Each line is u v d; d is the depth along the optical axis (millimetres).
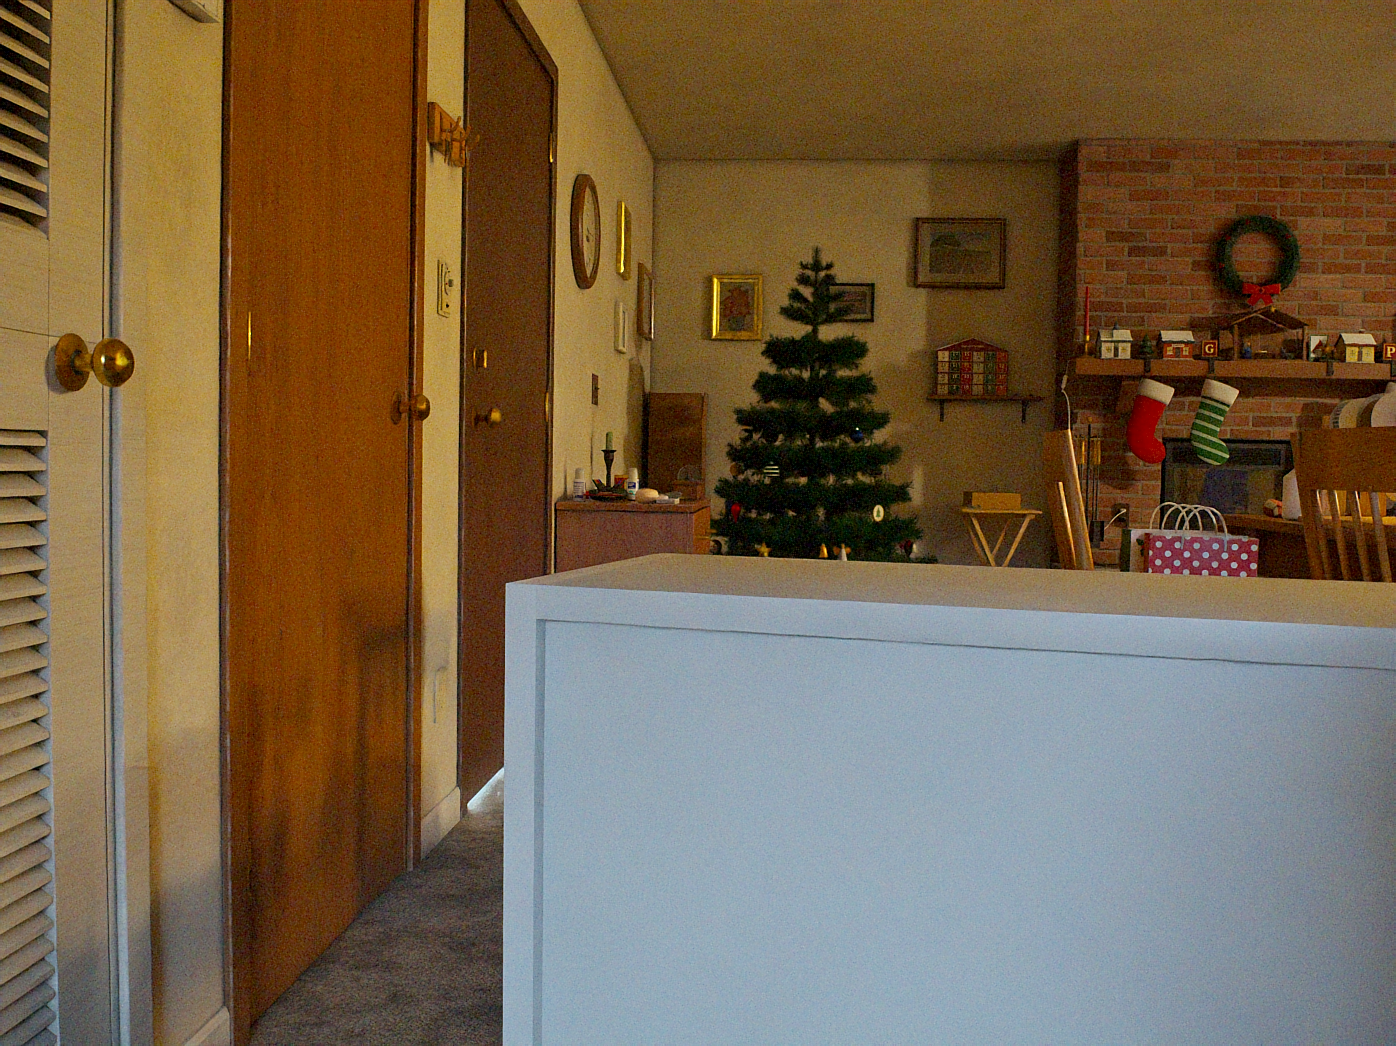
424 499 2545
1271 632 742
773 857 864
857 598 841
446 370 2683
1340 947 752
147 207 1431
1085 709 795
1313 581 1027
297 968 1919
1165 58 4542
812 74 4848
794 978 863
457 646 2817
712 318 6273
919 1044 836
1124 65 4638
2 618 1186
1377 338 5625
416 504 2451
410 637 2447
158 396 1469
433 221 2561
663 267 6313
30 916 1233
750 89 5061
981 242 6159
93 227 1320
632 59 4703
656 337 6331
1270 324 5639
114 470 1367
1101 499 5766
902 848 835
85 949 1328
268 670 1799
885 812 838
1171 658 777
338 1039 1739
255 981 1765
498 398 3154
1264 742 762
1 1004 1185
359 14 2099
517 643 901
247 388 1710
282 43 1791
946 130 5621
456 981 1947
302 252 1889
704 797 879
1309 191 5623
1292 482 2415
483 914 2242
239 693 1676
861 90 5044
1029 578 1014
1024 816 809
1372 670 741
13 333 1188
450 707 2768
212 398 1607
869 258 6222
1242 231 5627
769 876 866
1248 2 3963
